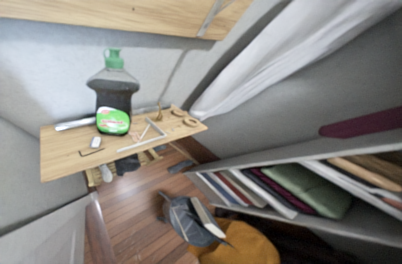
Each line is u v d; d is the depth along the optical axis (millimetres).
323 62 460
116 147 317
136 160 1034
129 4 166
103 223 802
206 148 1115
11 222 187
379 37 367
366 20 294
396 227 355
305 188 486
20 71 204
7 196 199
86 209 851
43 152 285
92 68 247
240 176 654
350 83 431
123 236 763
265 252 584
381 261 521
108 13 166
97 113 243
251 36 336
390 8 274
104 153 299
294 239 664
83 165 269
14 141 277
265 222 788
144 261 690
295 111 568
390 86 379
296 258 659
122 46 229
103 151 304
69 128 342
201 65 372
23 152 292
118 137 346
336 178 373
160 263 690
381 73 383
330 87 468
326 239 647
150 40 238
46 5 139
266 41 293
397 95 376
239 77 380
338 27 277
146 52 260
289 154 488
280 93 587
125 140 340
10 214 191
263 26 318
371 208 434
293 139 609
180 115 448
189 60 332
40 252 325
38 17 146
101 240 737
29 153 315
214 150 1052
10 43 168
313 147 458
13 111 271
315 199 461
